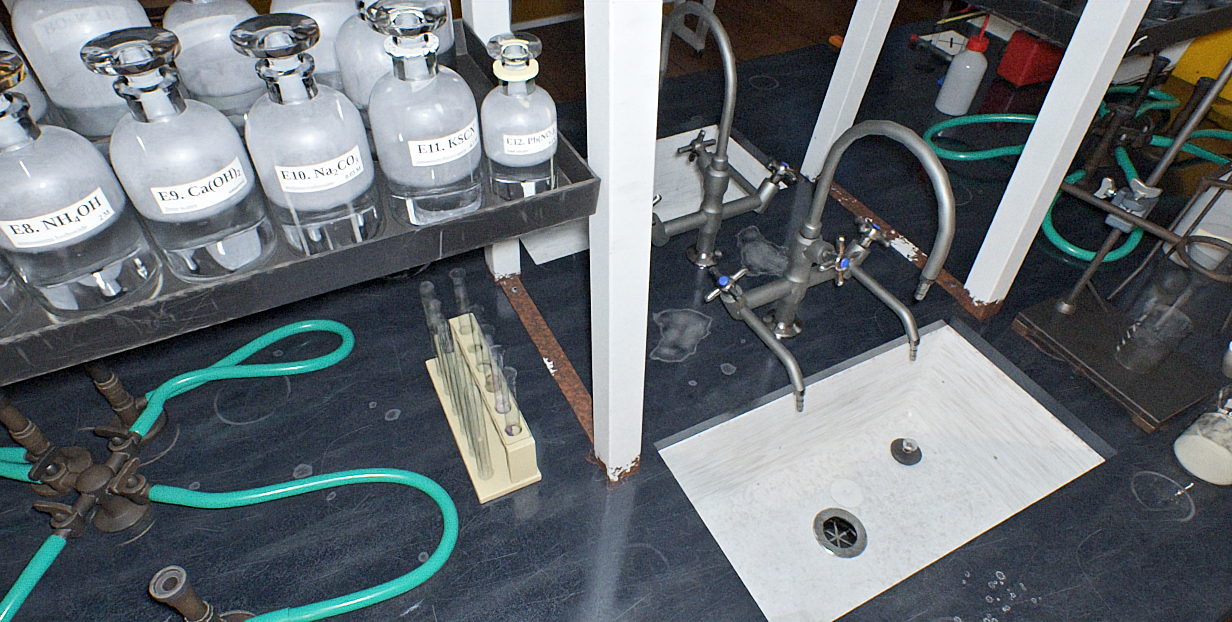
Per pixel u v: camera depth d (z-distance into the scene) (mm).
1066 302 927
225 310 451
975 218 1114
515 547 706
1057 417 861
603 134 496
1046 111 780
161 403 757
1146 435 821
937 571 697
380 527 718
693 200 1442
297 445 786
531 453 723
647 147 508
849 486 974
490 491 739
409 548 703
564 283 985
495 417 733
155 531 709
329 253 453
